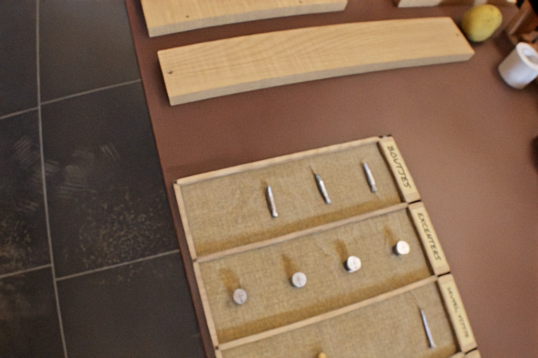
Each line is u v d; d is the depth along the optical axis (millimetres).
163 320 1084
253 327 353
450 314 351
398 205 393
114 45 1451
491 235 394
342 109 449
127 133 1303
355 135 436
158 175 1247
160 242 1167
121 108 1340
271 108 446
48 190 1221
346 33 473
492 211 405
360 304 355
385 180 411
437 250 375
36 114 1328
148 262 1144
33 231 1170
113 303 1098
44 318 1075
